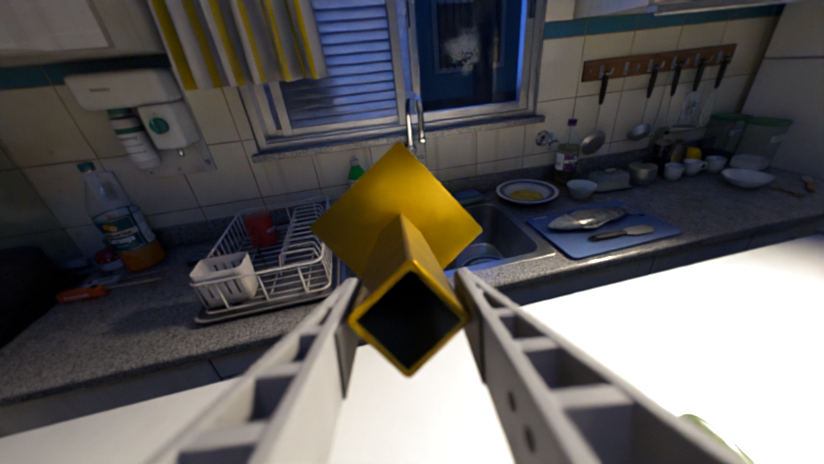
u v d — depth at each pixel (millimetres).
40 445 478
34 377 626
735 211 948
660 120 1285
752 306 592
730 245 934
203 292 700
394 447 430
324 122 1055
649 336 552
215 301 718
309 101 1021
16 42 548
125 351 665
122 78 749
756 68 1272
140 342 684
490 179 1217
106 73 742
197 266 713
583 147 1212
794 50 1117
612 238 860
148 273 913
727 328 554
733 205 981
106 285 882
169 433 475
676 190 1106
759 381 468
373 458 421
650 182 1183
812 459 382
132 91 764
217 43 699
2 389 608
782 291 619
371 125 1088
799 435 405
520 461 55
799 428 411
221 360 707
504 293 813
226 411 51
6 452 474
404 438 439
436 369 530
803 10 1081
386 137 1043
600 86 1156
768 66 1191
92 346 686
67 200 942
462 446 424
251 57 724
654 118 1274
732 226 880
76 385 618
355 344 93
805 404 436
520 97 1133
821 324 546
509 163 1220
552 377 61
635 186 1164
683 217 943
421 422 456
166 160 944
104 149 903
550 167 1253
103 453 459
